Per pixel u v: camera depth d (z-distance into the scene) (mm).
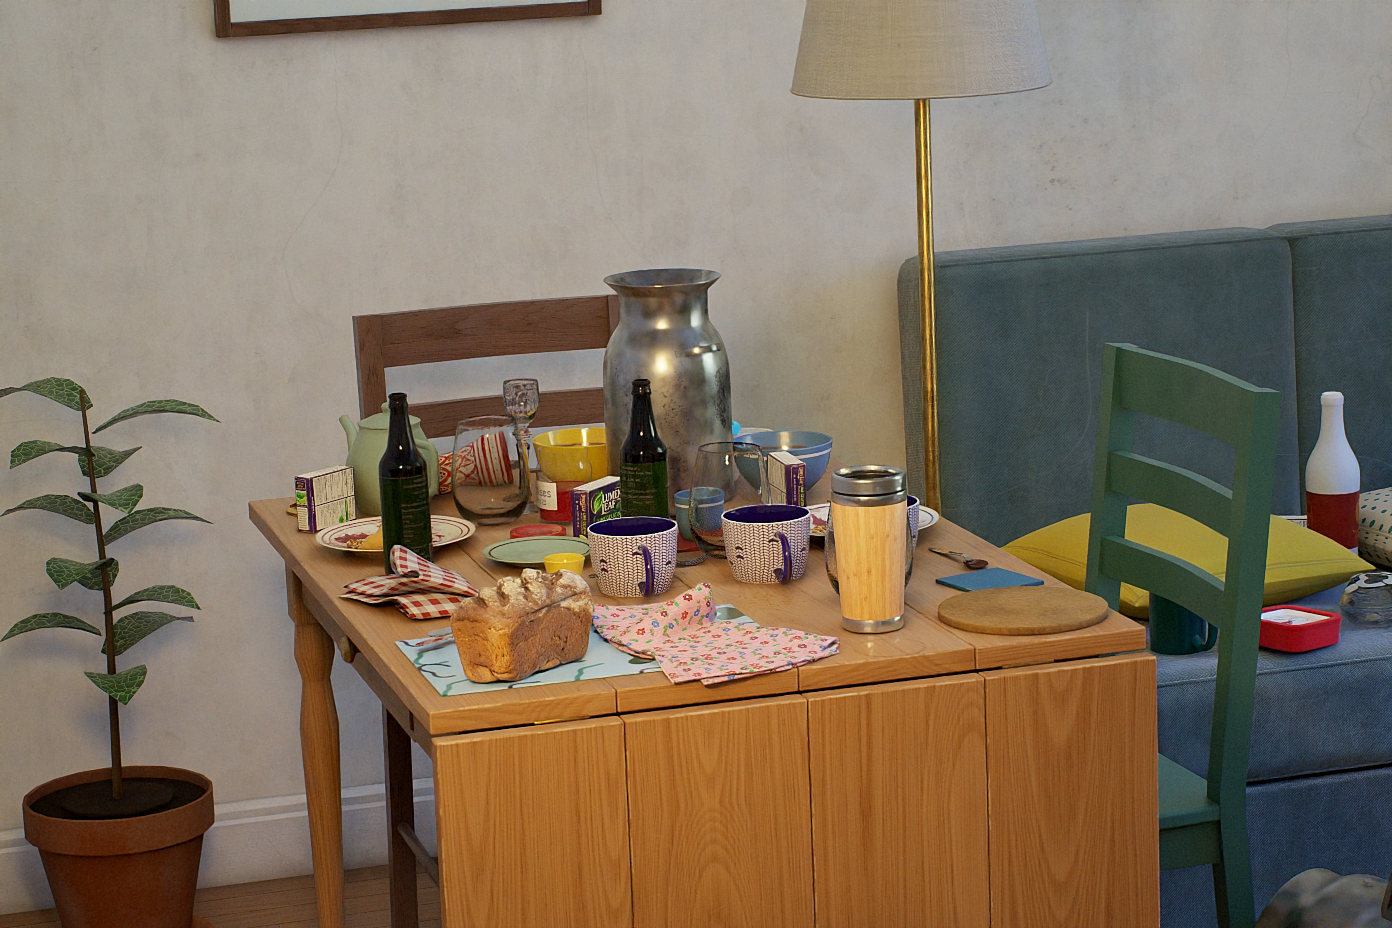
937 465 4717
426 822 5350
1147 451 5354
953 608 3722
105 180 5036
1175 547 4885
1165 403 4159
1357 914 3875
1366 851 4744
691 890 3519
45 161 5005
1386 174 5650
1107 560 4277
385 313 4773
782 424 5418
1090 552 4309
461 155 5186
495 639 3475
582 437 4526
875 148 5379
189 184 5073
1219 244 5362
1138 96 5494
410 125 5154
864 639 3643
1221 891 4019
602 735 3459
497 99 5186
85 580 4895
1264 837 4692
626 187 5271
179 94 5044
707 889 3524
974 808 3597
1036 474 5304
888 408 5466
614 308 4850
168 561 5169
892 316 5439
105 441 5107
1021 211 5471
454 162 5185
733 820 3518
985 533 5291
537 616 3512
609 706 3484
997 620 3661
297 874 5304
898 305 5357
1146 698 3632
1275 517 5022
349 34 5102
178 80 5040
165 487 5146
